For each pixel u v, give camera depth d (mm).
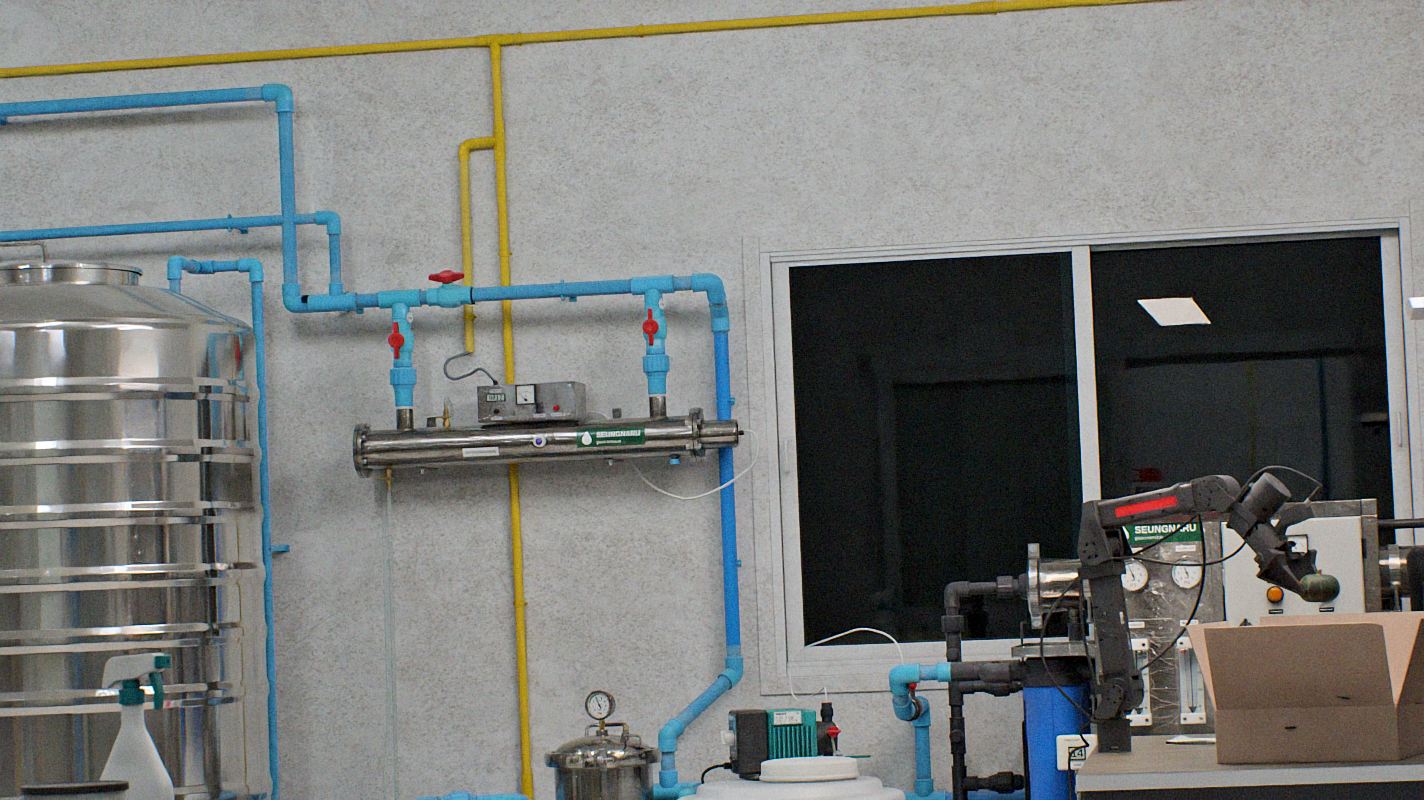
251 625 7821
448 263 8396
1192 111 8116
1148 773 5707
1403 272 8015
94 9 8573
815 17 8247
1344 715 5796
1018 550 8155
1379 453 8061
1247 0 8106
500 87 8373
